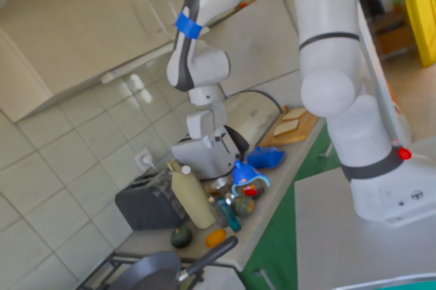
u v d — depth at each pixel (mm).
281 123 1452
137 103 1367
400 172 659
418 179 653
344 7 544
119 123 1284
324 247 712
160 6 1141
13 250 952
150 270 852
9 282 938
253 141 1416
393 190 663
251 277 854
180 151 1315
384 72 4087
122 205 1159
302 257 717
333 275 635
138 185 1165
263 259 906
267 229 947
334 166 1406
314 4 549
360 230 704
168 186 1058
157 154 1396
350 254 660
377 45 4112
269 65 1586
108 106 1261
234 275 780
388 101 2006
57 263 1028
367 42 1874
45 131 1070
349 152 665
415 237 622
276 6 1416
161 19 1133
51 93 803
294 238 1051
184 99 1582
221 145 1253
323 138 1372
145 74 1427
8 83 881
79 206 1109
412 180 654
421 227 636
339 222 758
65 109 1133
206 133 948
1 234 939
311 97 562
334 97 543
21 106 920
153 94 1440
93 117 1209
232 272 777
